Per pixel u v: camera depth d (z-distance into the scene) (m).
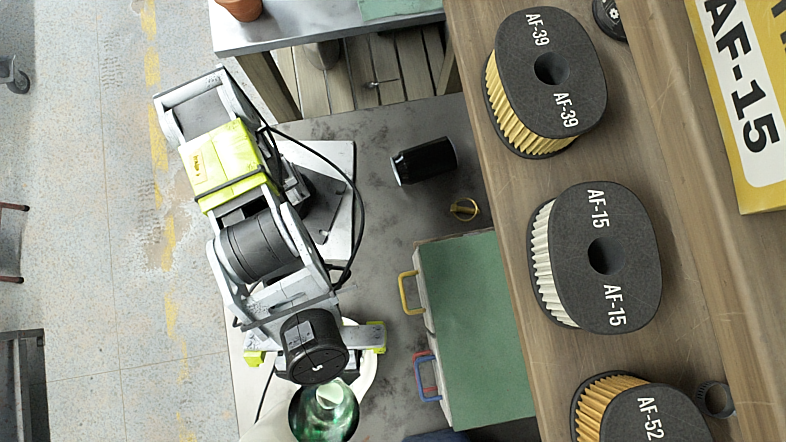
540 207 0.427
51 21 1.893
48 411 1.612
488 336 0.629
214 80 0.440
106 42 1.872
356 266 0.823
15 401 1.496
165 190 1.756
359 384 0.742
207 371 1.635
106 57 1.860
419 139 0.865
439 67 1.581
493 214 0.445
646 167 0.440
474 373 0.621
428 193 0.846
